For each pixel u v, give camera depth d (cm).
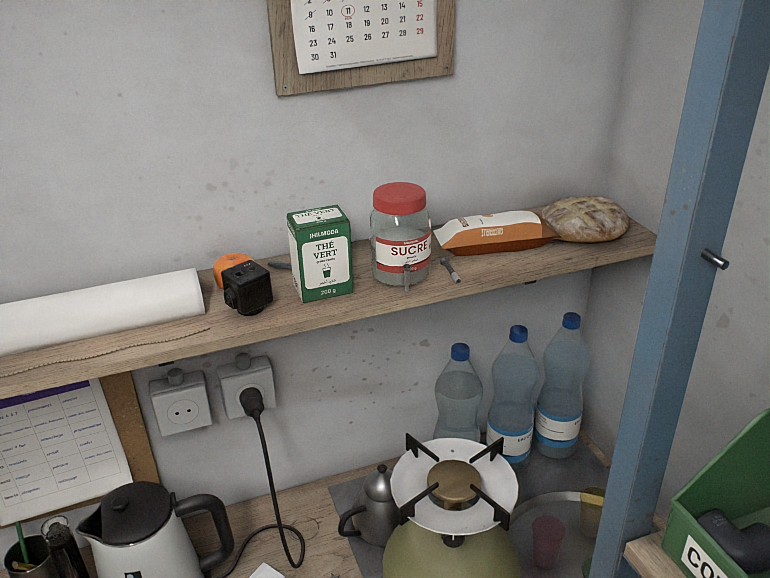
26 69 86.8
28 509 115.0
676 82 105.9
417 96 106.6
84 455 115.6
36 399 107.6
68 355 89.6
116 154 95.4
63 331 91.3
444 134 111.3
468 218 109.0
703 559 63.8
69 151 93.2
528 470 138.8
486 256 109.0
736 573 59.6
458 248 107.3
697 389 115.1
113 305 92.8
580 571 118.5
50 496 115.9
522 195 122.4
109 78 90.5
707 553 63.2
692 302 56.7
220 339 91.9
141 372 113.3
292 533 127.4
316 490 135.9
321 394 128.6
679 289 55.4
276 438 130.0
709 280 56.1
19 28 84.4
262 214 107.2
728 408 109.3
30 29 84.9
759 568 64.6
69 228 98.1
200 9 90.3
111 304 92.8
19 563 108.7
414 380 134.9
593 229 109.5
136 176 97.8
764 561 64.4
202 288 102.9
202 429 123.1
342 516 118.8
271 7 92.0
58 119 90.8
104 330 93.1
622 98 118.4
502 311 134.1
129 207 99.6
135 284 94.8
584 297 139.9
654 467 66.4
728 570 60.9
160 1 88.3
